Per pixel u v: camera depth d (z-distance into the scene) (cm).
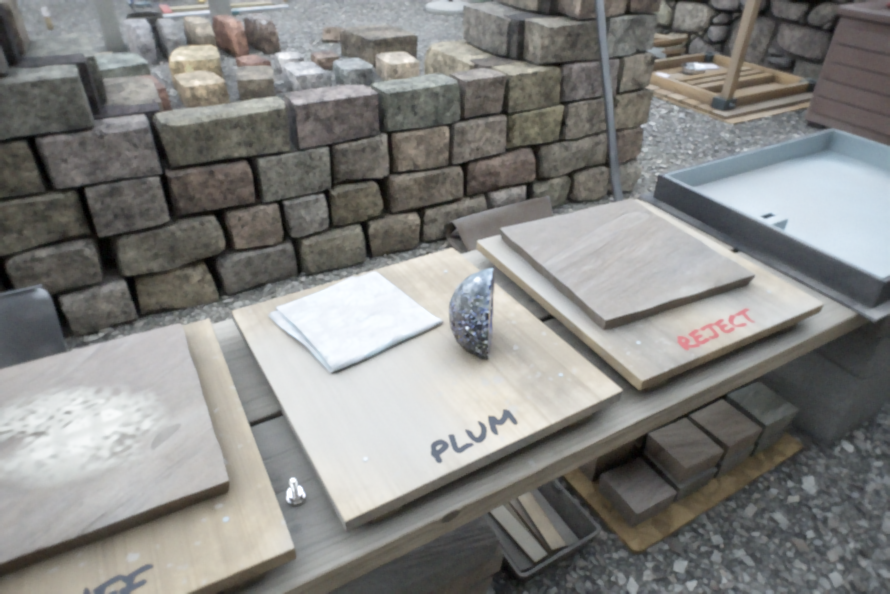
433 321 85.1
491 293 76.4
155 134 156.1
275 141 161.2
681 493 117.4
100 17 378.5
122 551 56.4
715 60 393.4
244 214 164.5
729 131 298.7
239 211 165.2
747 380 88.8
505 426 70.3
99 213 146.6
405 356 80.0
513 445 68.7
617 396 75.8
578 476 123.3
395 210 189.6
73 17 473.3
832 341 124.2
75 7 509.5
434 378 76.6
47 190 142.5
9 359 123.4
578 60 204.3
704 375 84.9
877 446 133.7
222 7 409.5
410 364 78.7
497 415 71.7
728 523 116.8
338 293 90.7
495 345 82.3
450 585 90.1
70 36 160.9
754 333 86.0
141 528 58.4
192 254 162.2
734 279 93.6
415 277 95.5
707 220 120.2
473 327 75.9
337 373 76.9
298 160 165.5
